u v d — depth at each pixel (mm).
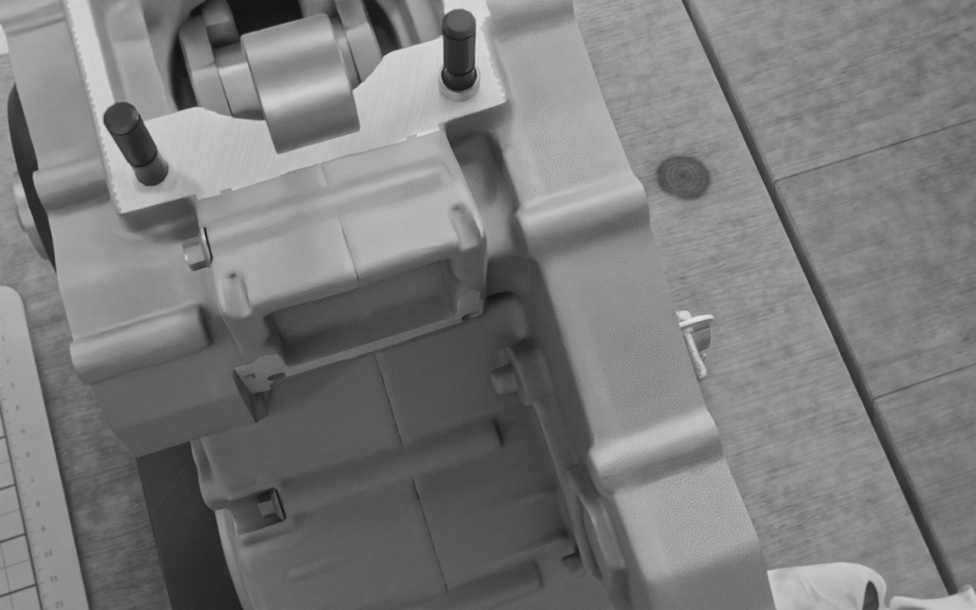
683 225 620
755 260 614
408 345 397
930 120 645
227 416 363
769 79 650
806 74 652
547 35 363
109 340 327
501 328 403
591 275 351
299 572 403
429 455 405
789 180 630
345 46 390
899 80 652
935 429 587
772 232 620
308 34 270
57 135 362
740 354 597
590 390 349
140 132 310
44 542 554
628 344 352
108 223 349
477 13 357
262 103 267
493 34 359
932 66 656
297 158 340
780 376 594
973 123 645
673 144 636
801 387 592
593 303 351
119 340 327
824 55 656
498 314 402
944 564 568
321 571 405
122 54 365
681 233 618
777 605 507
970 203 629
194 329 329
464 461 410
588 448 363
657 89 646
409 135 343
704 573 339
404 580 413
